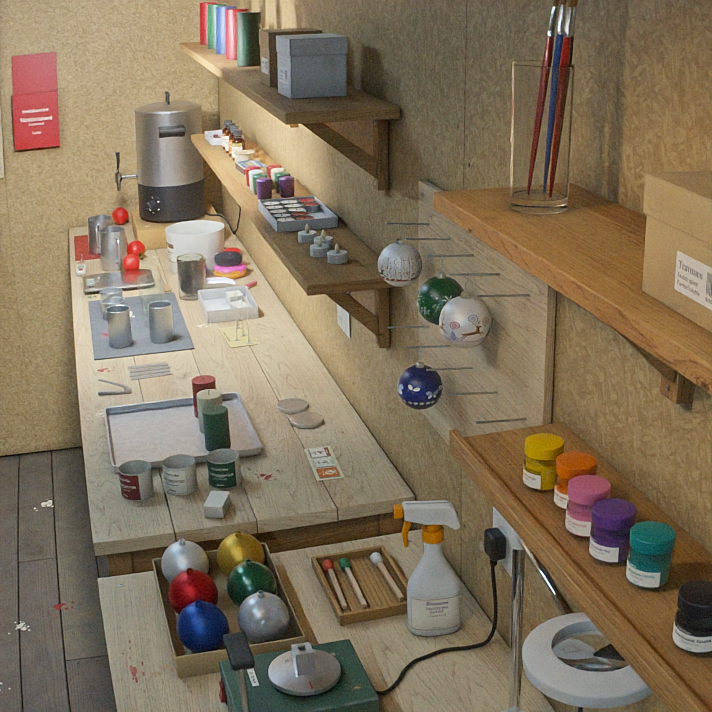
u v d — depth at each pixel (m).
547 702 1.503
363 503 1.970
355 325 2.291
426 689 1.523
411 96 1.786
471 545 1.747
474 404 1.616
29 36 3.566
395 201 1.929
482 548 1.699
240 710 1.357
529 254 0.973
